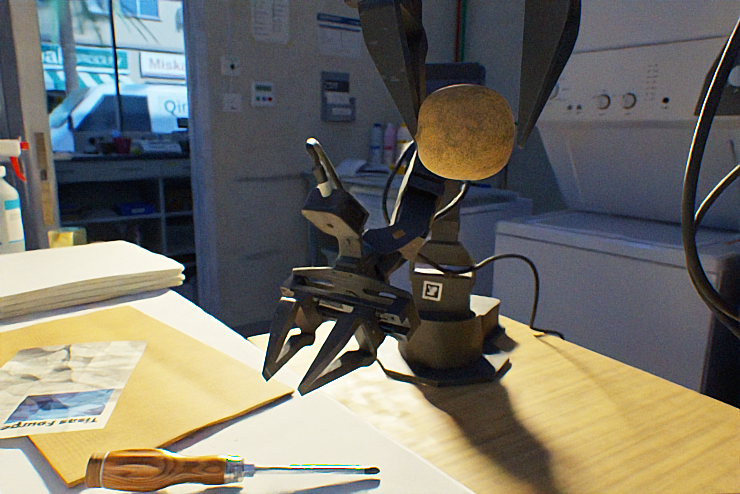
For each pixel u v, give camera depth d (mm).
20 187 1504
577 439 659
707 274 1370
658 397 766
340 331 476
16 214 1161
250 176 2846
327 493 425
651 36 1535
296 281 567
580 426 688
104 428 503
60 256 1030
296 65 2897
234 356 680
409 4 292
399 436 662
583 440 657
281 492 426
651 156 1696
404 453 478
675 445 648
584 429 682
